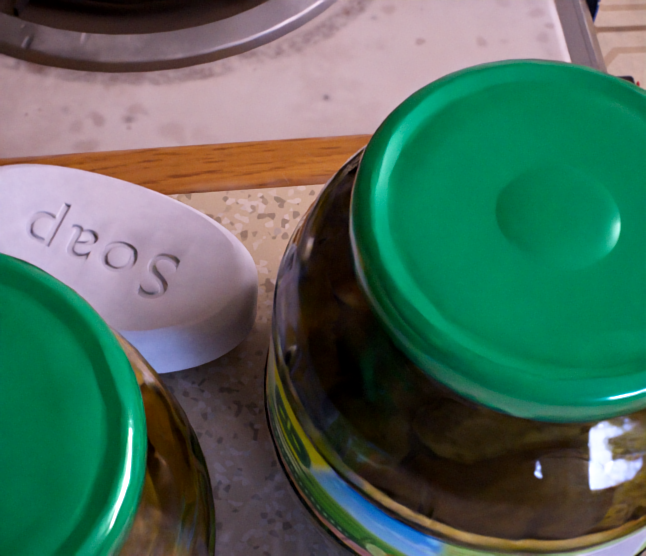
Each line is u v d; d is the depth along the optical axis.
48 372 0.307
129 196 0.450
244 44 0.531
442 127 0.347
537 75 0.357
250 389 0.450
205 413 0.445
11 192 0.443
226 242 0.438
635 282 0.330
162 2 0.539
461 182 0.339
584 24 0.555
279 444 0.395
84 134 0.509
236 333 0.435
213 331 0.426
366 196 0.335
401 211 0.334
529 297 0.326
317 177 0.490
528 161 0.344
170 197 0.481
